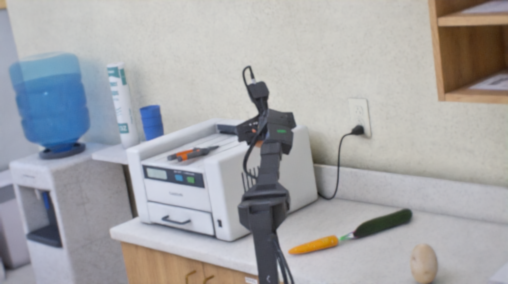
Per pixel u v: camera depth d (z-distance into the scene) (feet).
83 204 11.469
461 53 7.033
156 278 9.078
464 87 7.023
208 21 9.984
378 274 7.170
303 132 8.897
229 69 9.963
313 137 9.337
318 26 8.856
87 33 11.722
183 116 10.788
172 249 8.573
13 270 17.077
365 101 8.681
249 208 5.987
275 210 6.001
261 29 9.430
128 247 9.288
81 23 11.754
